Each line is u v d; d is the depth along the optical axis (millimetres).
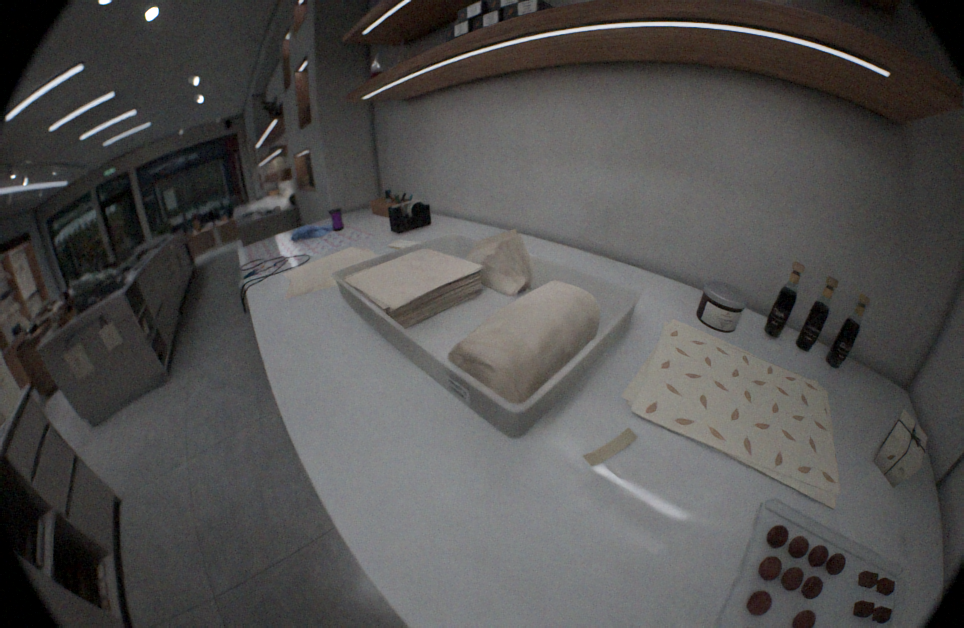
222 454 1184
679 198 704
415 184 1539
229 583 641
